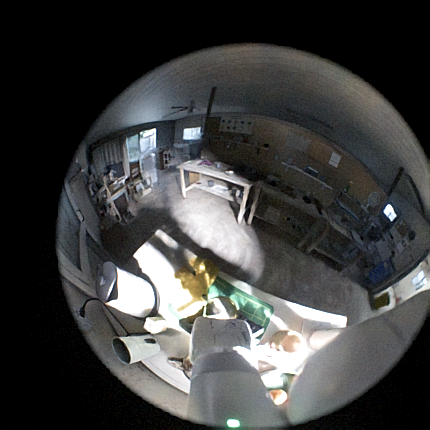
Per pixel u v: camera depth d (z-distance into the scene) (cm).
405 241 80.6
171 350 17.7
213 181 216.3
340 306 125.0
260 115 241.5
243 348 8.8
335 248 176.9
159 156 253.1
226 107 193.3
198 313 17.9
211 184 209.2
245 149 153.1
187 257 43.5
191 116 277.0
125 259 89.2
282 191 137.0
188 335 24.2
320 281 152.5
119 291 11.2
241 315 20.5
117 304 10.1
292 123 230.2
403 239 88.7
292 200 130.2
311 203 140.8
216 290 37.9
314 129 202.8
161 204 181.6
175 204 190.3
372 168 163.3
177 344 20.3
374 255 175.0
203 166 158.0
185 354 18.7
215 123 126.6
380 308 117.3
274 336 27.1
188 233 155.7
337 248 178.8
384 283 120.4
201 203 208.1
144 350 9.1
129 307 13.8
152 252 39.1
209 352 7.4
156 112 105.2
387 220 243.8
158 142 313.0
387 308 113.4
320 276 159.0
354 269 190.1
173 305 29.1
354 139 104.6
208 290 37.1
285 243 189.1
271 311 36.8
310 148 114.6
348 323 102.5
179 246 45.6
